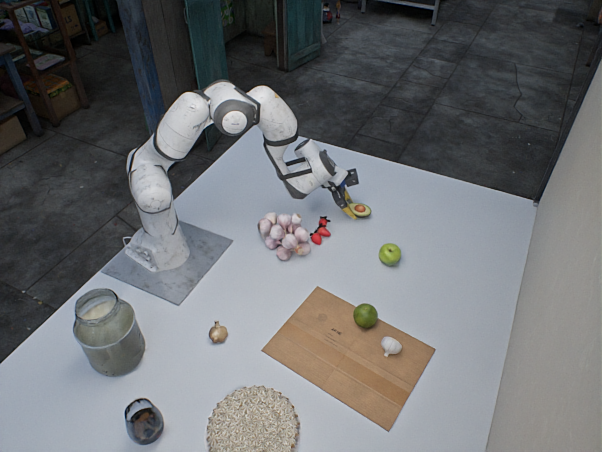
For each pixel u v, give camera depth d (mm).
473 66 4856
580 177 1185
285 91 4464
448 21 5724
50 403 1310
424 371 1385
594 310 707
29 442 1234
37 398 1320
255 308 1544
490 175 3551
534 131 3987
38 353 1422
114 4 5732
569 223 1127
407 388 1342
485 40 5326
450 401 1320
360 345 1442
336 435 1251
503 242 1765
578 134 1462
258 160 2128
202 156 3710
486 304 1560
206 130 3604
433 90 4491
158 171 1426
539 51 5124
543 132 3977
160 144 1374
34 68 3651
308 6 4525
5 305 2673
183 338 1461
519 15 5875
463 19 5771
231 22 4759
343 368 1386
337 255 1714
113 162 3647
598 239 818
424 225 1829
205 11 3247
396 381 1357
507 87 4538
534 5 6131
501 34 5450
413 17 5813
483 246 1750
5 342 2501
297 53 4688
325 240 1768
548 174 1828
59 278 2815
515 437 942
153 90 3167
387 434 1253
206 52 3371
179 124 1347
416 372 1378
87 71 4737
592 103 1391
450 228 1818
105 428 1261
